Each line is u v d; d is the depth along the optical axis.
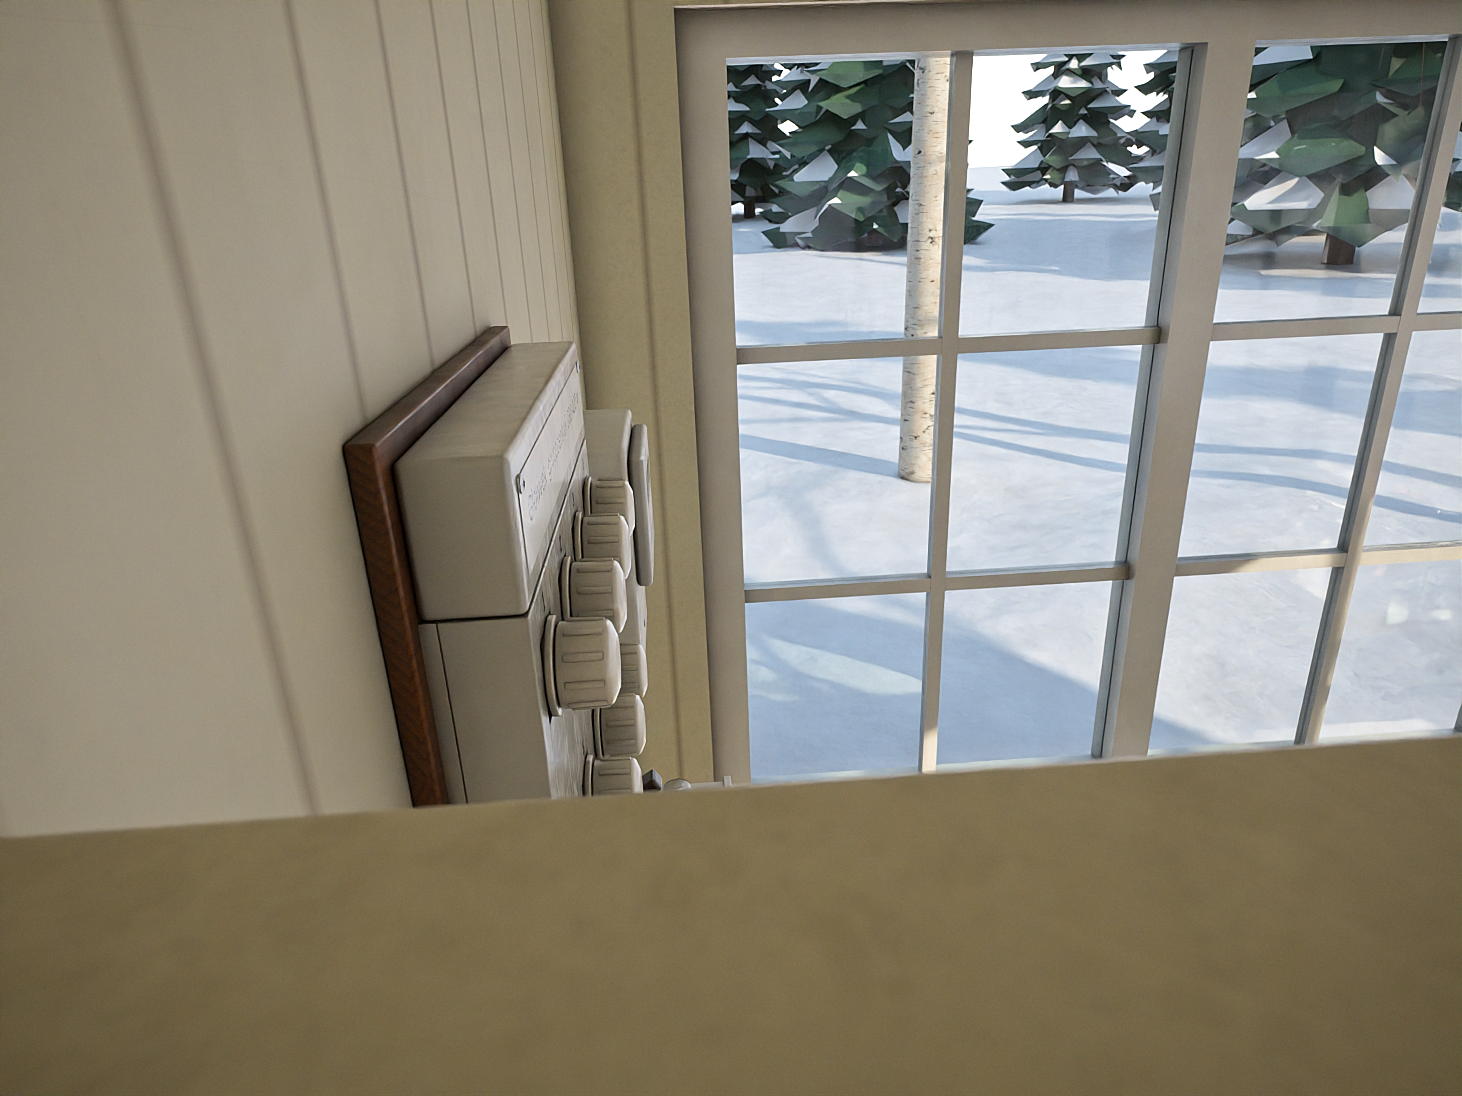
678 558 1.291
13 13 0.170
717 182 1.149
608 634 0.397
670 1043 0.074
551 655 0.387
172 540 0.212
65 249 0.181
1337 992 0.076
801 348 1.253
